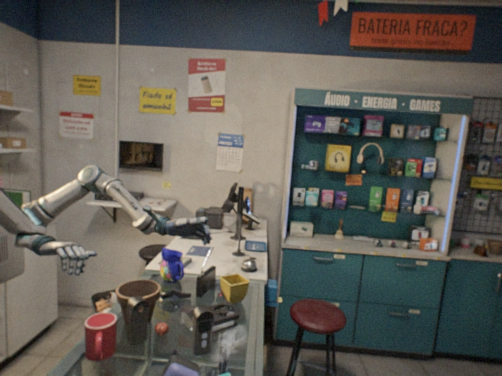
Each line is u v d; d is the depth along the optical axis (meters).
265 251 1.813
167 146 2.589
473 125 2.390
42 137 2.642
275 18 2.408
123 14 2.471
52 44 2.535
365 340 2.332
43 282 2.272
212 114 2.533
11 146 2.141
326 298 2.306
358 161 2.362
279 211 2.606
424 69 2.393
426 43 2.366
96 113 2.588
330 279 2.285
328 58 2.424
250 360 0.897
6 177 2.312
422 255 2.210
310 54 2.428
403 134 2.454
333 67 2.431
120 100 2.562
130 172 2.637
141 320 0.914
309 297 2.313
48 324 2.362
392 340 2.319
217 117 2.533
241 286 1.178
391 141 2.467
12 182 2.370
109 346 0.851
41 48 2.544
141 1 2.450
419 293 2.260
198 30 2.453
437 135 2.302
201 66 2.485
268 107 2.500
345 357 2.363
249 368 0.864
